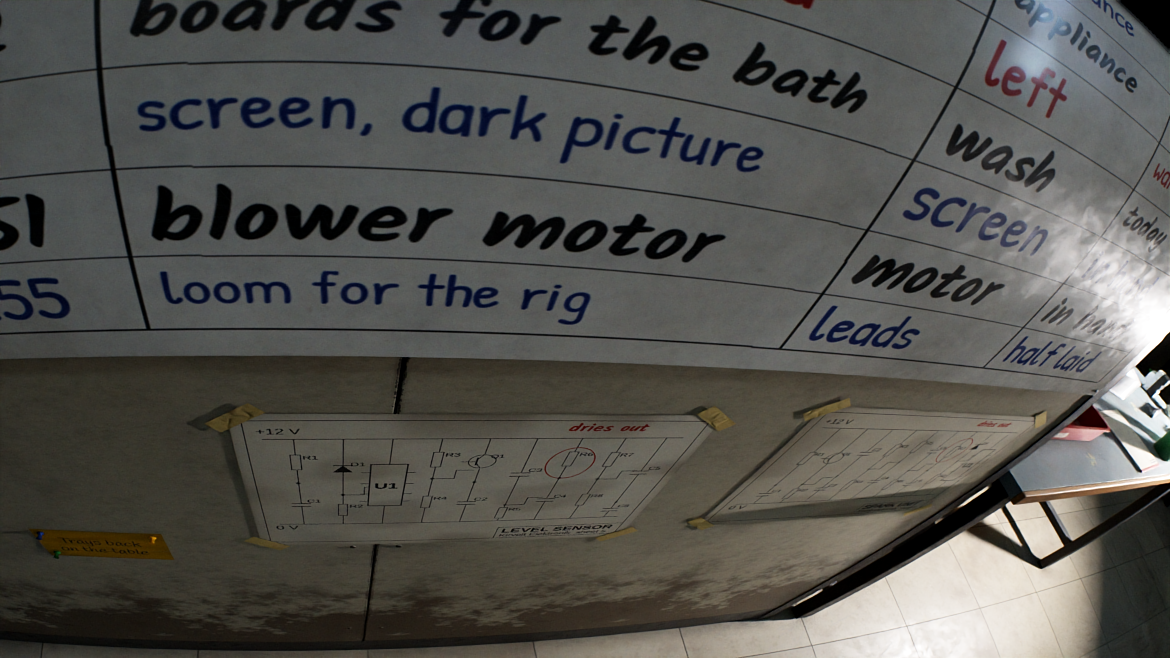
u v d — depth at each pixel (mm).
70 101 248
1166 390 2387
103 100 252
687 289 420
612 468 658
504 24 244
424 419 549
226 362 461
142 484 603
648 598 1117
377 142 302
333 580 877
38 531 678
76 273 352
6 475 566
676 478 695
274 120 282
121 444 539
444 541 784
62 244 330
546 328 445
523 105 288
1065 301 444
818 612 1453
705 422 596
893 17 223
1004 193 336
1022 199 339
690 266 401
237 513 674
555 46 256
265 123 283
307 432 550
